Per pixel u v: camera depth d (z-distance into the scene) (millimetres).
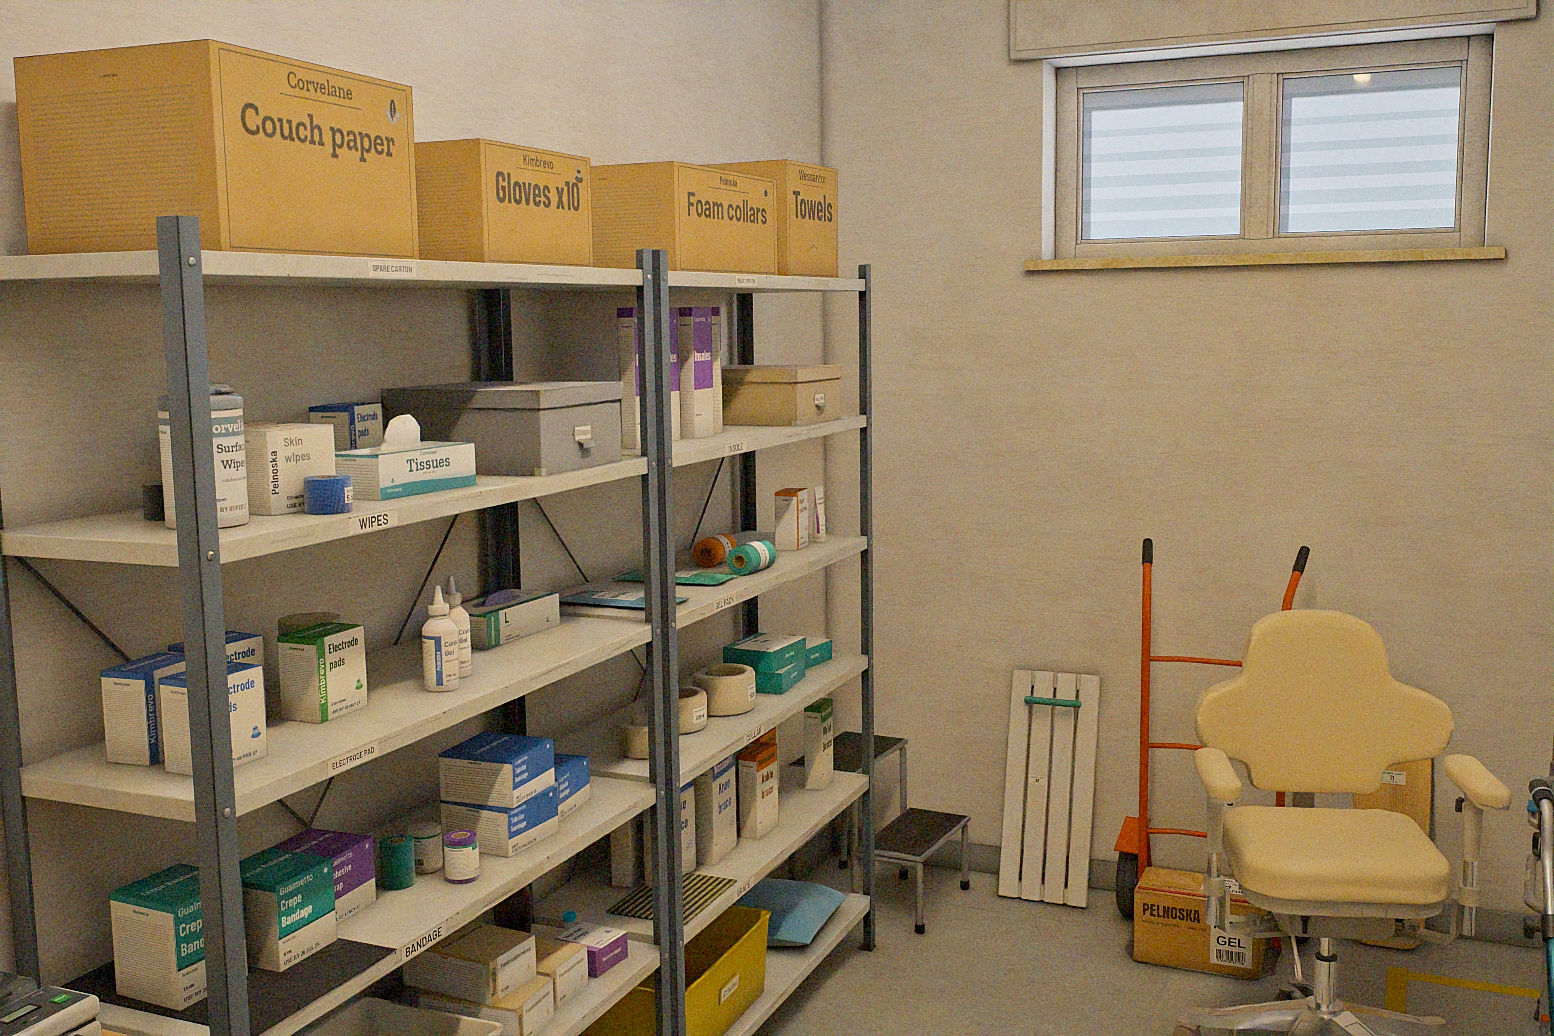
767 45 4325
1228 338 4318
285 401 2565
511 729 3162
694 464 3997
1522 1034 3691
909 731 4860
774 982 3698
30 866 2098
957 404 4662
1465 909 3305
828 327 4800
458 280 2337
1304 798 3732
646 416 2907
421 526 2924
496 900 2497
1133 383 4440
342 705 2320
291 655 2279
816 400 3777
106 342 2215
